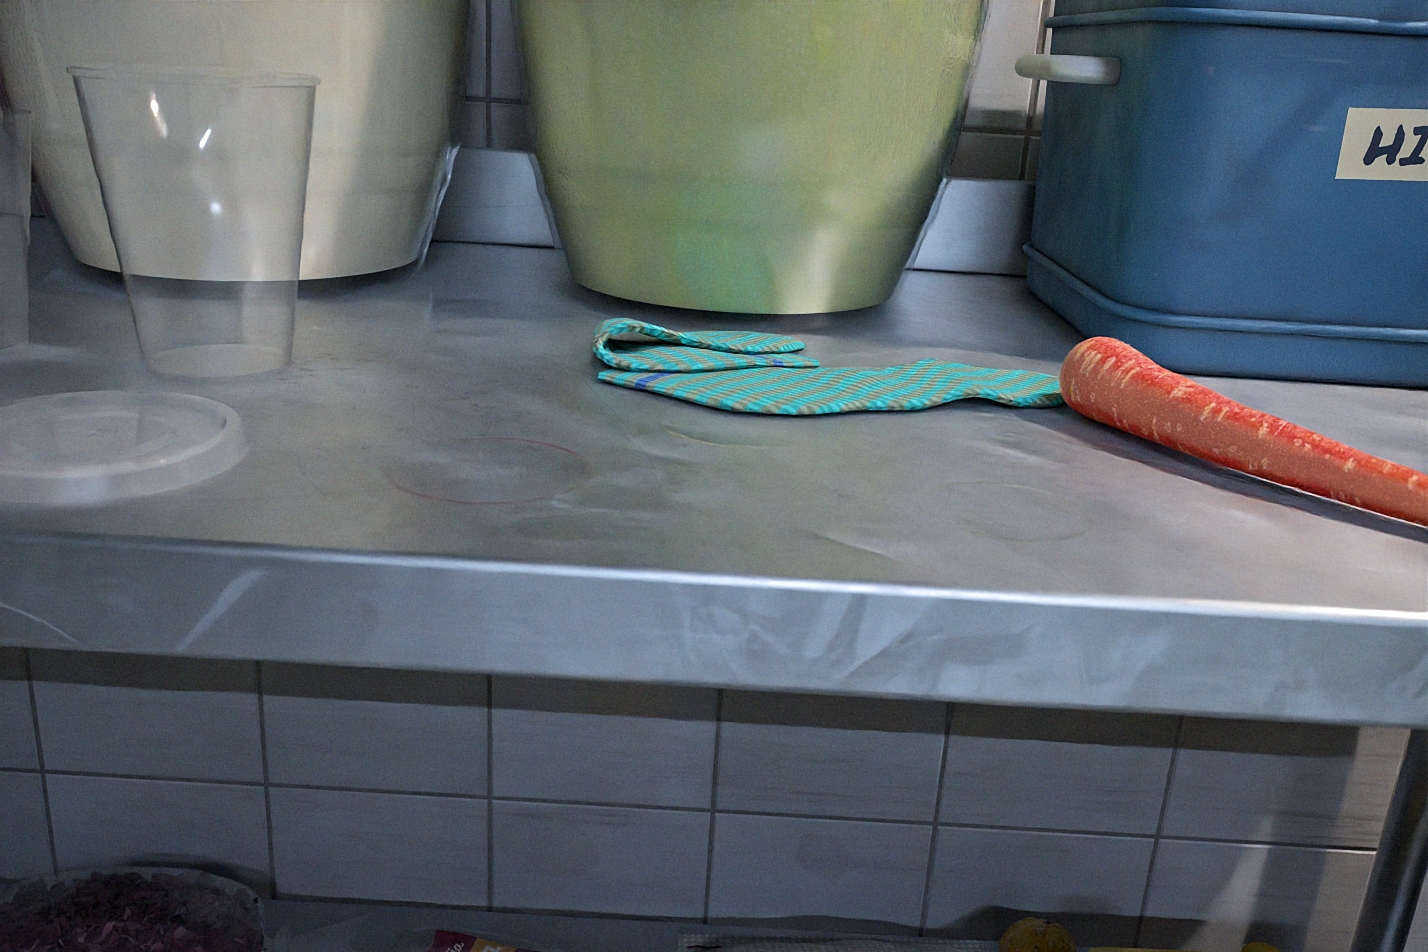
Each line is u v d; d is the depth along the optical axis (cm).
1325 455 45.9
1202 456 49.8
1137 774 109.4
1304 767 108.9
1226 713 38.7
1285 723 107.6
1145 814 110.7
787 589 37.6
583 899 114.5
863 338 69.8
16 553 37.5
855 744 108.8
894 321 74.9
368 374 56.5
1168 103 61.9
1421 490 43.9
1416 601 38.6
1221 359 65.2
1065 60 67.6
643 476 45.5
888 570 38.5
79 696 108.4
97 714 108.9
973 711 107.6
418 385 55.3
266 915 107.9
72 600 38.0
